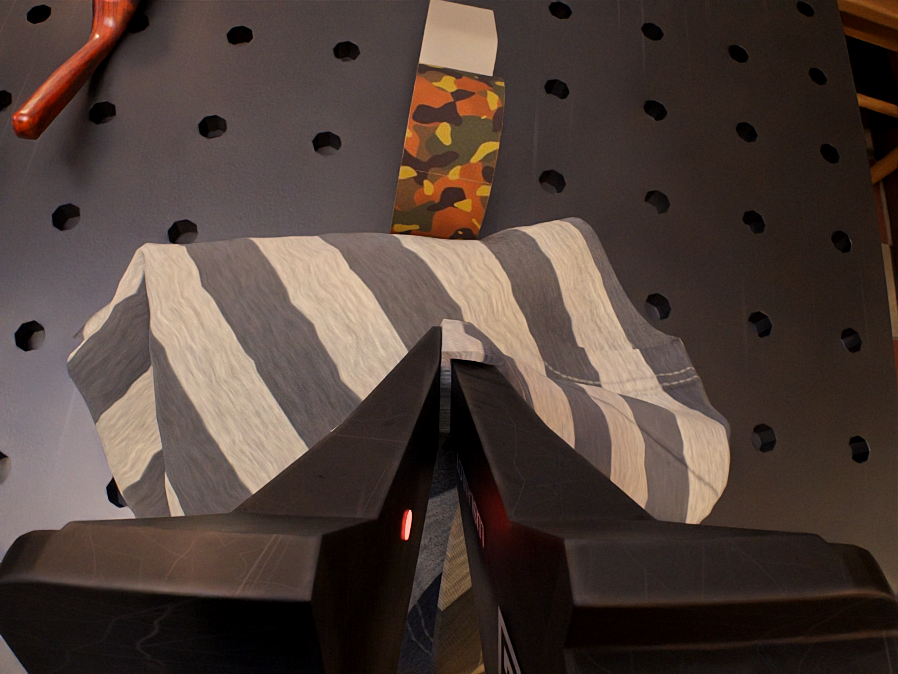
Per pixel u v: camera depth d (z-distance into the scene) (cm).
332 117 29.5
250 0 30.8
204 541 5.1
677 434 22.3
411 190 23.2
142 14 29.8
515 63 31.9
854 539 27.3
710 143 32.3
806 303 30.4
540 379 15.5
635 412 21.8
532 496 7.7
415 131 22.5
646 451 20.2
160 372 21.6
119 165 27.4
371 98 30.1
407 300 23.0
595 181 30.5
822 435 28.5
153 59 29.1
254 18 30.5
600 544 5.2
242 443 21.5
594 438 16.6
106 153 27.4
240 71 29.6
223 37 30.0
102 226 26.5
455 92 23.0
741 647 5.0
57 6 29.3
